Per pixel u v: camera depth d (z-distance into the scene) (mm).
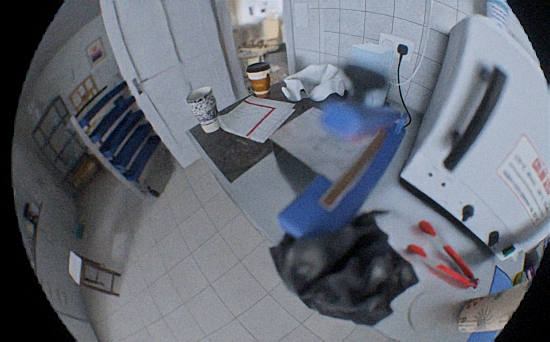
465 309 77
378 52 271
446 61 199
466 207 167
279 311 759
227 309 765
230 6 5509
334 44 523
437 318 104
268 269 950
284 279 198
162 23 673
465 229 189
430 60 302
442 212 229
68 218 918
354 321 150
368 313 151
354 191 228
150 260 956
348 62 86
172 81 1028
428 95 377
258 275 926
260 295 835
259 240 1087
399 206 259
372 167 252
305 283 180
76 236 892
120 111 922
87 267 700
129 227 1149
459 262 144
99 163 1842
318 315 720
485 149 107
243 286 877
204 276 915
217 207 1281
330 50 555
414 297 149
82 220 1133
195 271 936
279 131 321
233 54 1264
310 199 228
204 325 666
